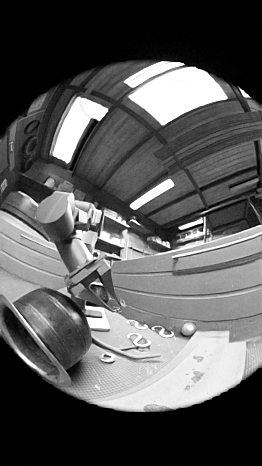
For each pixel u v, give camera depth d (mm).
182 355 85
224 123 555
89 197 2374
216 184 2349
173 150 1358
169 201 3573
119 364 74
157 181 2631
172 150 1362
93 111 817
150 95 602
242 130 459
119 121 1197
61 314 69
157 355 100
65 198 115
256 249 205
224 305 227
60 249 141
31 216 562
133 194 3390
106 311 383
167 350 125
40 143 887
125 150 1934
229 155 1475
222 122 557
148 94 575
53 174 1801
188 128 1253
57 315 63
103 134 1465
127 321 295
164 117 1108
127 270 679
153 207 3909
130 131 1464
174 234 4865
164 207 3683
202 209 3629
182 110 847
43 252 466
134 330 233
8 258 216
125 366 71
